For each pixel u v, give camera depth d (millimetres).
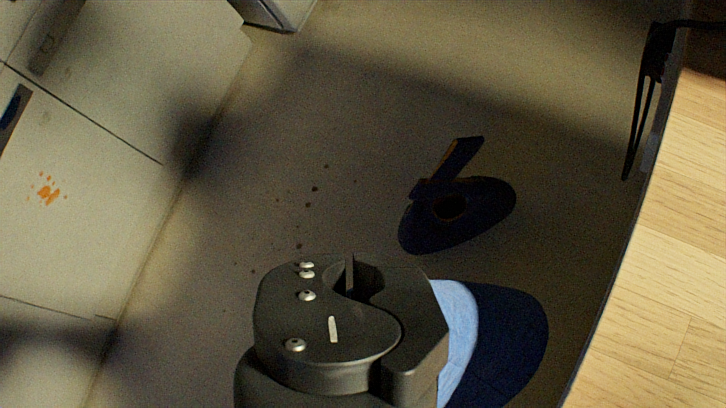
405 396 160
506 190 1180
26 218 1137
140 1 1214
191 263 1541
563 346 1179
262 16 1602
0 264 1104
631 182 1231
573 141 1305
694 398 305
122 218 1402
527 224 1285
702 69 363
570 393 334
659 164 356
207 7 1403
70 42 1092
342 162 1483
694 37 371
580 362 339
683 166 350
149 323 1530
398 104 1481
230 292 1475
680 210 343
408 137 1444
